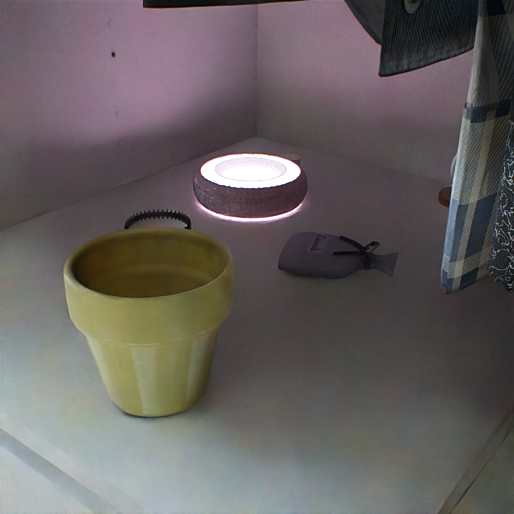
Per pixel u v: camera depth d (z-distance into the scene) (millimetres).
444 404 478
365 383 497
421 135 849
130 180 839
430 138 843
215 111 923
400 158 877
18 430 463
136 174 844
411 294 609
